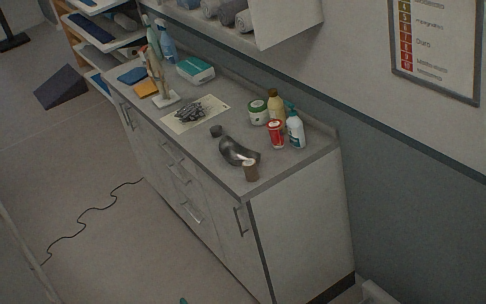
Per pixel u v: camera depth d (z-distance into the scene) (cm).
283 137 230.0
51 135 474.4
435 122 172.4
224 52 285.8
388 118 192.6
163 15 337.6
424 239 208.5
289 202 227.4
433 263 210.8
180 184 293.9
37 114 513.4
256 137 241.2
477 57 144.2
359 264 267.2
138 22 387.8
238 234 243.9
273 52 241.2
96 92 523.5
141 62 332.4
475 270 189.9
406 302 244.2
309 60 219.1
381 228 232.7
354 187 236.1
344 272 269.3
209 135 250.7
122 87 310.4
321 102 226.4
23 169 439.0
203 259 315.8
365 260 259.7
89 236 354.1
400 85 178.6
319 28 202.7
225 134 248.5
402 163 197.9
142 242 338.6
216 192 242.2
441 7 147.5
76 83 519.7
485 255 181.4
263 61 253.3
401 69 173.6
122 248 338.1
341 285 272.6
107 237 349.5
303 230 239.5
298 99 241.9
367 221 240.3
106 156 427.6
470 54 146.6
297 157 223.3
